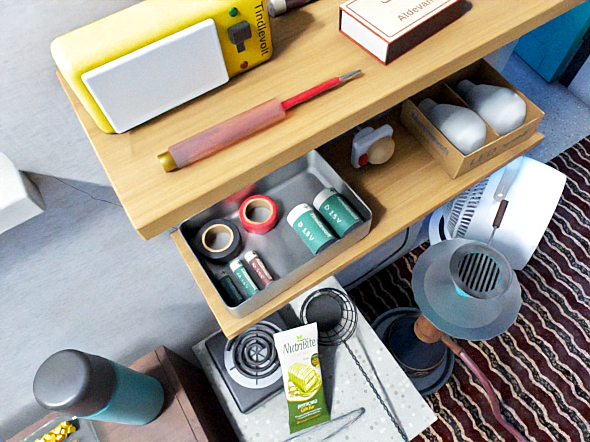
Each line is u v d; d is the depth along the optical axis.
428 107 0.589
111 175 0.265
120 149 0.274
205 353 0.831
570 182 1.459
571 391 1.152
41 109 0.330
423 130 0.576
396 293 1.304
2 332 0.514
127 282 0.585
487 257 0.685
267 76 0.299
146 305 0.665
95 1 0.293
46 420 0.712
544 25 1.592
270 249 0.530
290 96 0.289
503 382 1.171
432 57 0.300
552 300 1.271
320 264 0.508
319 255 0.482
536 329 1.234
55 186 0.394
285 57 0.307
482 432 1.117
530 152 1.524
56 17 0.287
